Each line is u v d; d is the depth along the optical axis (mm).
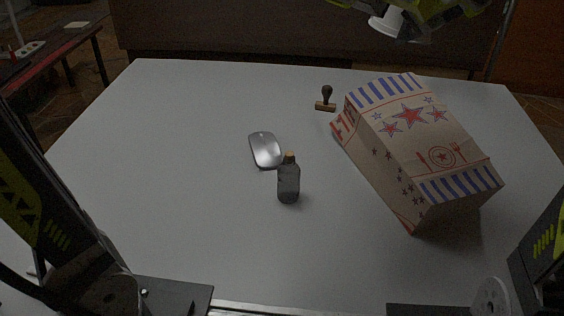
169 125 783
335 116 825
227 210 595
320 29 1025
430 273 507
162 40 1088
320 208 604
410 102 652
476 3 365
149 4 1013
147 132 761
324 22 1011
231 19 1028
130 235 547
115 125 780
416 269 513
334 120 753
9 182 183
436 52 1033
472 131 796
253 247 539
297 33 1040
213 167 678
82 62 2783
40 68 1716
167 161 688
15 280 207
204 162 689
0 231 535
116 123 786
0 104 201
